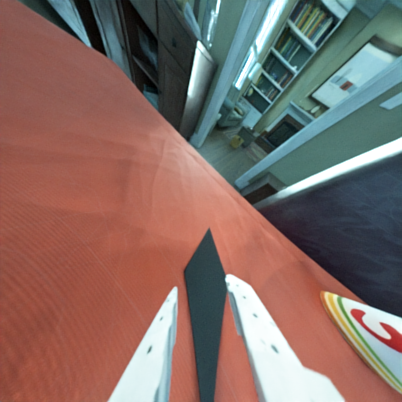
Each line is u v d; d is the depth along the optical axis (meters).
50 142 0.097
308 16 3.626
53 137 0.101
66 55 0.168
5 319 0.056
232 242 0.130
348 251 0.224
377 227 0.197
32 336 0.056
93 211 0.082
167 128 0.207
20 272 0.061
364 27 3.527
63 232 0.071
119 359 0.060
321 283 0.166
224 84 1.179
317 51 3.831
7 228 0.066
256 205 0.318
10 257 0.062
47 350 0.056
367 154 0.205
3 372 0.053
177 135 0.211
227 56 1.089
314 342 0.114
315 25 3.618
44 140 0.097
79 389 0.055
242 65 3.360
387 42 3.247
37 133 0.098
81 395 0.055
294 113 4.122
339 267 0.243
